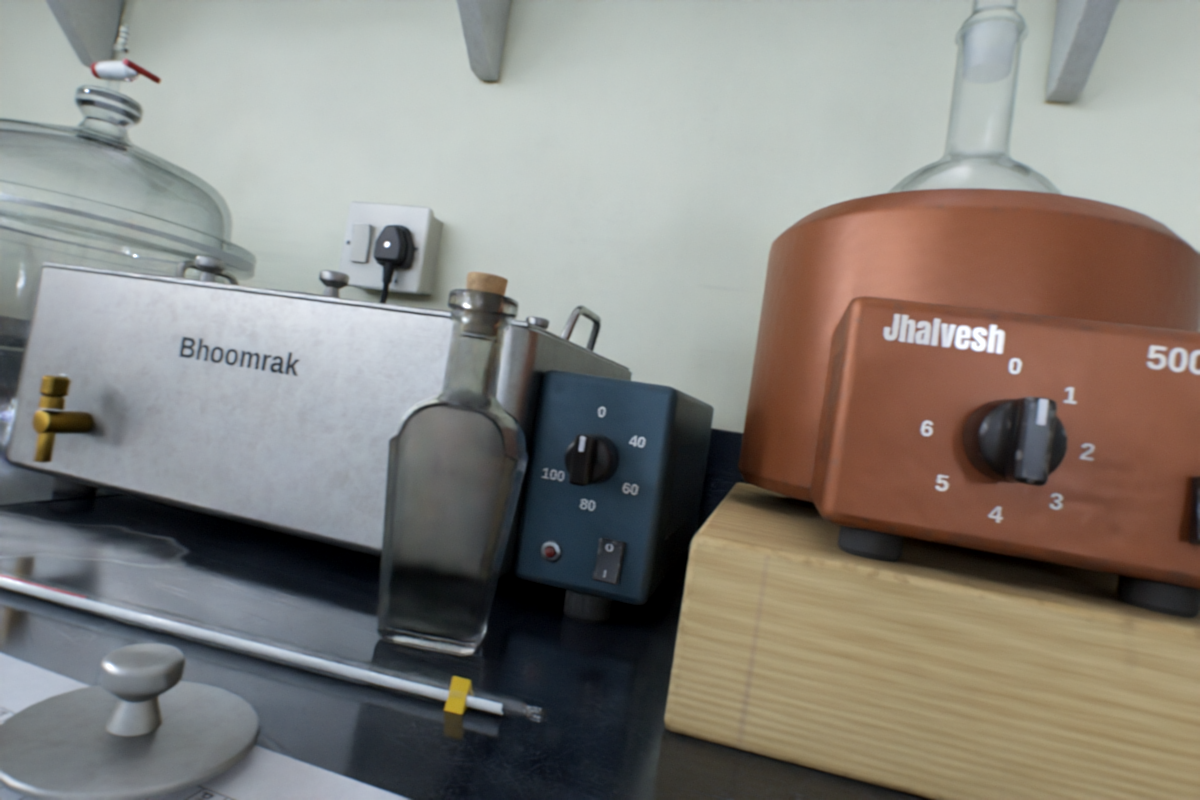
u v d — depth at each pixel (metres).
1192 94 0.582
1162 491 0.208
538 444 0.347
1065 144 0.604
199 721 0.175
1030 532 0.216
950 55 0.633
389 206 0.723
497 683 0.248
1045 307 0.265
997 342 0.222
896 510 0.226
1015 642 0.206
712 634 0.228
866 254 0.298
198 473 0.373
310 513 0.354
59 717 0.166
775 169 0.665
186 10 0.861
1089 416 0.214
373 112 0.781
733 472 0.633
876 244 0.295
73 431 0.385
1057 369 0.217
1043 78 0.612
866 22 0.654
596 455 0.322
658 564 0.350
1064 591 0.228
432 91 0.764
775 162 0.666
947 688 0.209
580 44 0.725
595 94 0.716
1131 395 0.212
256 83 0.825
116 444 0.388
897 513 0.226
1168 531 0.206
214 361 0.375
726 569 0.228
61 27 0.834
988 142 0.620
